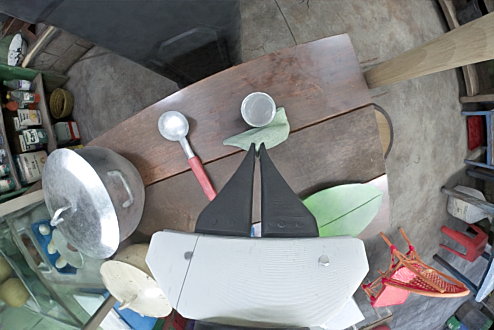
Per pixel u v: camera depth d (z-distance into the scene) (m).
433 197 1.158
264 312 0.062
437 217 1.190
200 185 0.395
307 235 0.099
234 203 0.119
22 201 0.258
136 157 0.396
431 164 1.107
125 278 0.305
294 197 0.120
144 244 0.407
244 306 0.065
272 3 1.002
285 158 0.369
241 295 0.069
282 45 1.063
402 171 1.148
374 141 0.345
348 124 0.344
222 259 0.084
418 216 1.206
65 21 0.259
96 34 0.359
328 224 0.374
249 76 0.343
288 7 0.998
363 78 0.321
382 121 0.710
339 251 0.081
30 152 0.921
